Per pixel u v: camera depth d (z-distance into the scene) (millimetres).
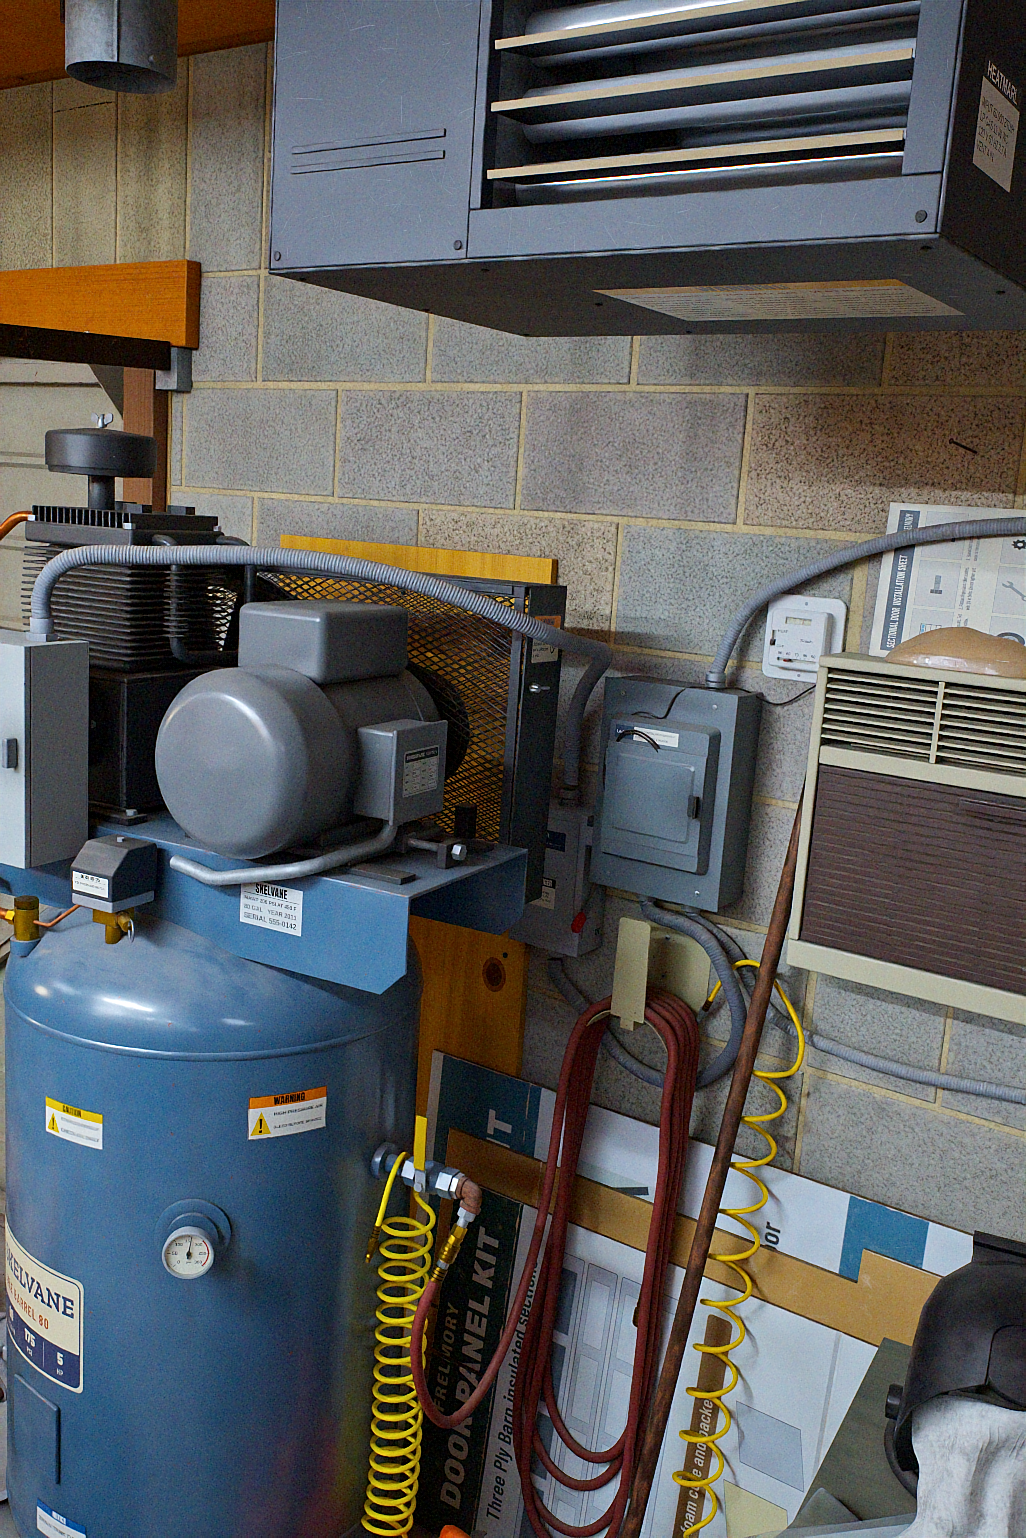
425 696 1930
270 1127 1813
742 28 1131
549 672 1989
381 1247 1981
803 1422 2089
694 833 2037
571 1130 2248
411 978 1995
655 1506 2226
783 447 2012
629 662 2203
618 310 1442
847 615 1989
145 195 2696
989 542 1854
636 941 2122
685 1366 2200
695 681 2140
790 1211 2118
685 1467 2198
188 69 2595
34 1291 1912
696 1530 2119
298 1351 1905
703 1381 2182
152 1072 1770
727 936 2142
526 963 2381
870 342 1921
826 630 1981
